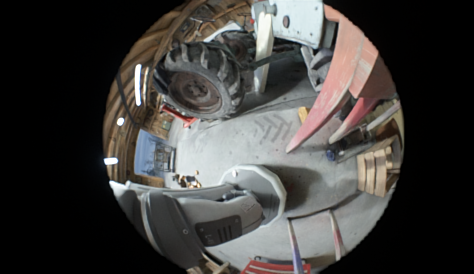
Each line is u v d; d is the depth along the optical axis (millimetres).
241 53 1114
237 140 887
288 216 429
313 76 251
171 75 285
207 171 961
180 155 1616
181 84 481
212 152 1012
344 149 395
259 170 452
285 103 774
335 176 378
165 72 210
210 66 321
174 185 1582
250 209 56
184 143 1628
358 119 105
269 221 305
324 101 109
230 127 994
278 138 705
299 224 343
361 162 219
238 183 474
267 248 276
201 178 983
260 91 914
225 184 462
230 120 1034
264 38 366
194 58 234
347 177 303
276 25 117
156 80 208
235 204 56
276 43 579
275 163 650
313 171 492
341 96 61
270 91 907
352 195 190
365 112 63
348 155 357
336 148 442
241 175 484
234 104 686
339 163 392
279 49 507
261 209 66
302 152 581
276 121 760
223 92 562
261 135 784
